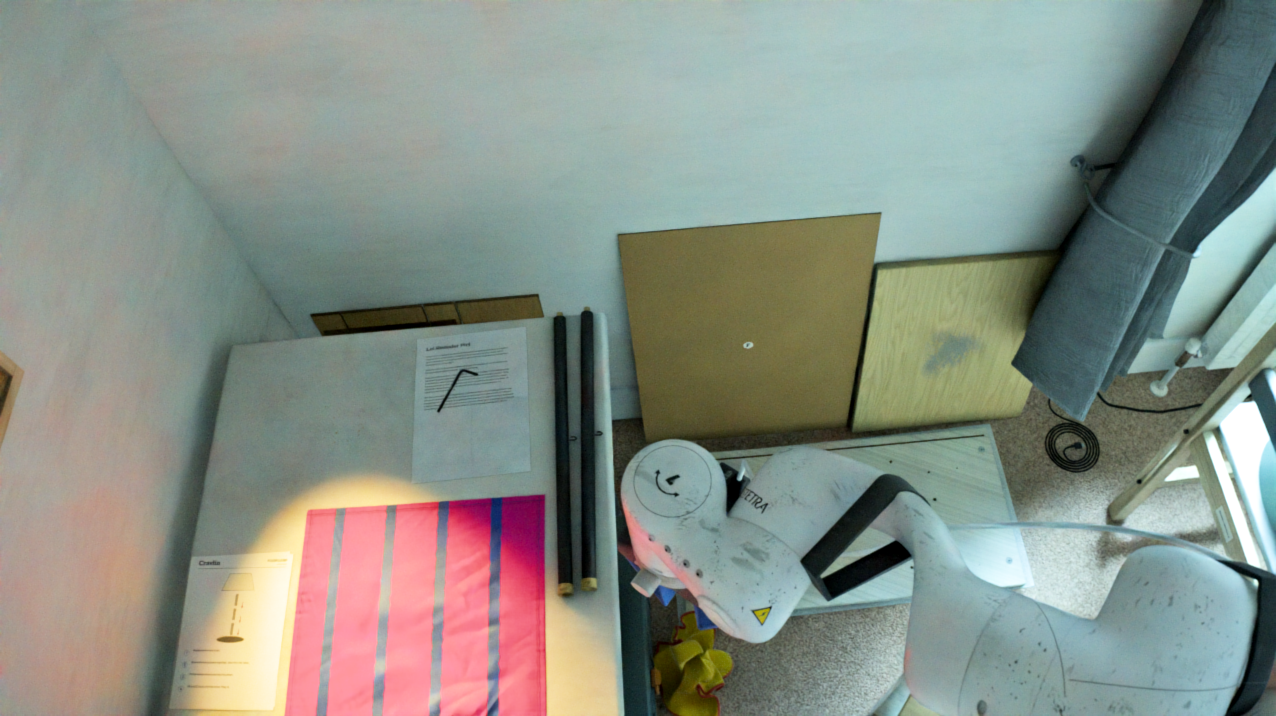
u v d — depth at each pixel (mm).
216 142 1311
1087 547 1849
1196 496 1885
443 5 1140
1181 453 1588
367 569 1191
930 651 500
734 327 1754
